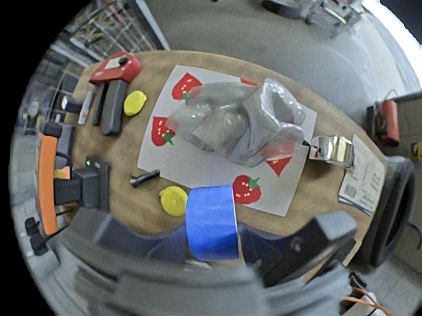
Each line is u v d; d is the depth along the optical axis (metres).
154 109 0.179
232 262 0.225
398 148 0.726
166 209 0.191
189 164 0.195
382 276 0.262
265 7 0.766
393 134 0.648
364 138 0.207
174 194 0.188
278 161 0.202
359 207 0.228
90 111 0.162
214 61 0.174
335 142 0.140
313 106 0.193
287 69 1.010
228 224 0.116
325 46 0.944
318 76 1.026
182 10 0.740
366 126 1.014
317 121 0.197
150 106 0.179
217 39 0.916
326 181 0.213
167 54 0.163
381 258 0.272
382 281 0.221
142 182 0.196
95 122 0.148
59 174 0.075
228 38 0.920
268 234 0.082
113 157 0.185
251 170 0.202
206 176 0.199
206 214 0.119
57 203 0.067
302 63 0.998
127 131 0.181
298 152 0.202
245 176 0.202
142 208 0.202
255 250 0.083
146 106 0.178
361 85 1.043
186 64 0.171
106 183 0.180
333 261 0.217
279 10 0.730
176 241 0.083
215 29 0.883
